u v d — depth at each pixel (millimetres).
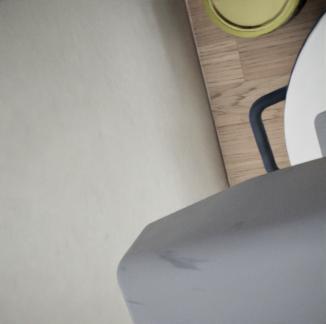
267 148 353
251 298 63
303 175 73
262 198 73
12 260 204
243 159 490
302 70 275
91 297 255
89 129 272
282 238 58
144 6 364
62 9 261
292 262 58
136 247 86
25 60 227
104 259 271
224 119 479
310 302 58
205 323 72
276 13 331
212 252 67
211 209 82
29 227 217
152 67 364
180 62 422
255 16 337
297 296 59
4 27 217
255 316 64
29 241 216
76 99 264
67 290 237
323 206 58
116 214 289
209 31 447
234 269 63
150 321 81
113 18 315
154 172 346
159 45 382
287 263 58
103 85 293
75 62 267
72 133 256
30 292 212
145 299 80
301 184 69
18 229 210
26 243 214
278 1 328
